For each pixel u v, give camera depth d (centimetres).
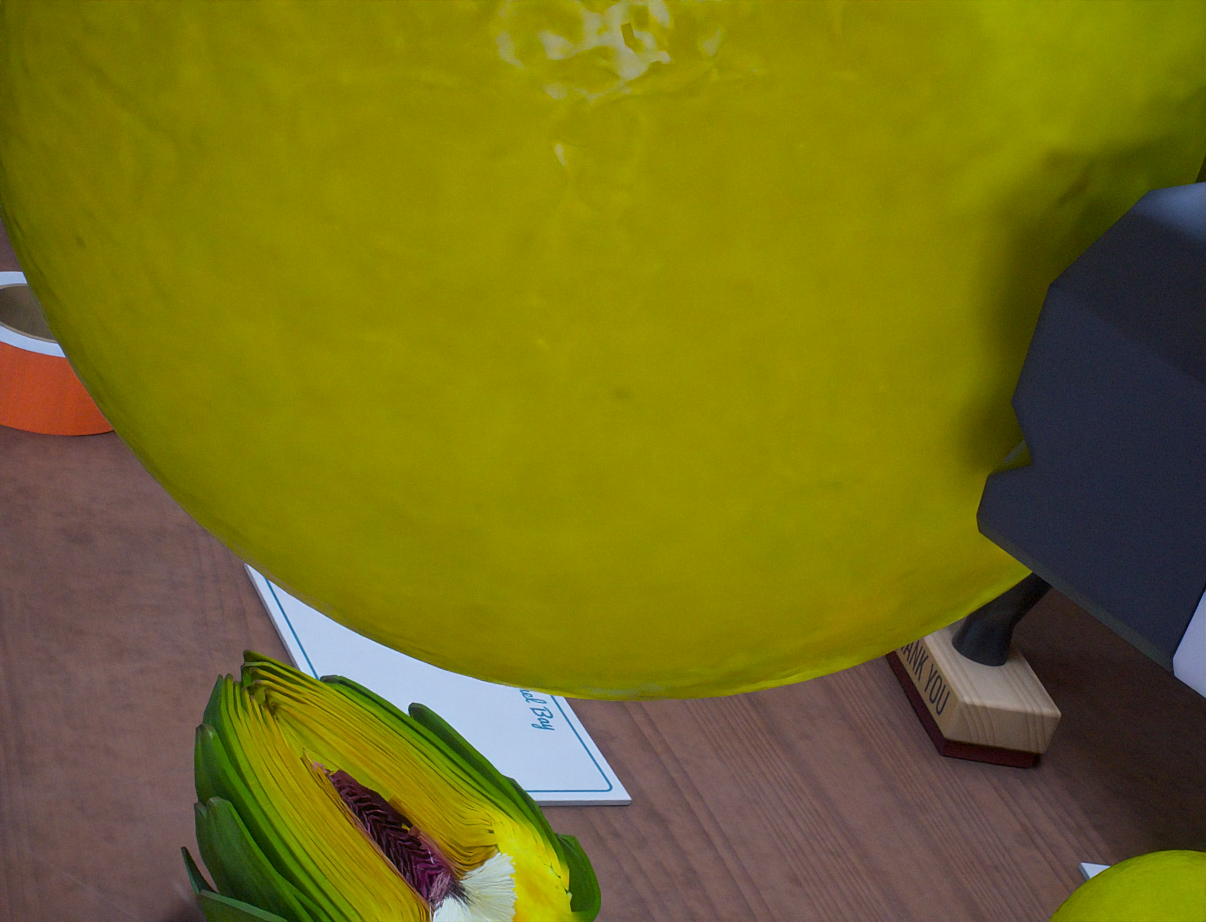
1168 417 7.6
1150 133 9.0
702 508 9.3
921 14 8.3
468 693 59.7
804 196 8.5
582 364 8.8
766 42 8.2
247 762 42.3
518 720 59.2
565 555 9.5
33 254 10.2
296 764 43.4
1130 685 73.1
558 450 9.1
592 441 9.0
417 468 9.3
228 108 8.7
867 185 8.5
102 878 48.5
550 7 8.2
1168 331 7.5
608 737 60.2
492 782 48.4
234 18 8.5
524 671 10.7
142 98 8.9
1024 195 8.8
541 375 8.8
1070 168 8.8
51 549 60.5
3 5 9.5
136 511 63.9
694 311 8.6
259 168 8.7
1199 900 47.7
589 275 8.6
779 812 59.3
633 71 8.2
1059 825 63.2
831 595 10.0
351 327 8.9
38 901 47.2
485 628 10.2
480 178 8.4
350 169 8.6
